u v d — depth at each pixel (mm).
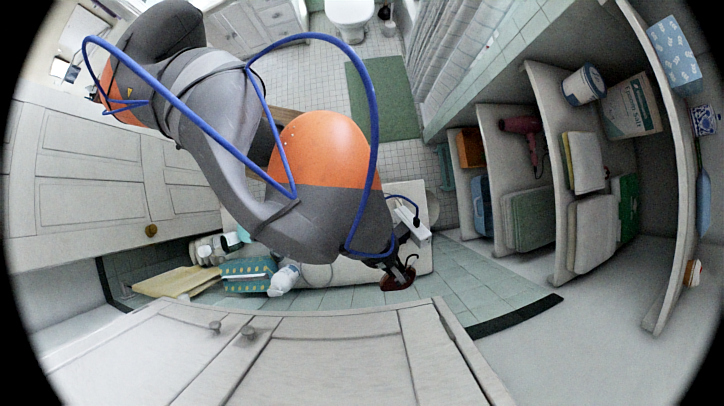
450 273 745
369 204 220
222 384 121
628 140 414
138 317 186
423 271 734
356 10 1137
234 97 171
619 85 286
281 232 173
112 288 420
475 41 605
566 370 168
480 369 133
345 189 194
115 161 491
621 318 176
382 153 1574
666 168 243
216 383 120
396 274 351
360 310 296
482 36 567
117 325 133
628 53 198
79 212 252
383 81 1567
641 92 208
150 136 757
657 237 290
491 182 775
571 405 99
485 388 110
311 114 205
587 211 348
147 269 704
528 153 774
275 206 184
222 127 167
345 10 1137
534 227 637
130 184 581
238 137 188
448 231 1513
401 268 393
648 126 220
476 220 1099
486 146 774
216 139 100
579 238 361
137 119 150
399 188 734
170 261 909
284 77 1574
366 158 218
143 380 75
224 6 832
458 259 877
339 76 1574
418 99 1372
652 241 300
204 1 837
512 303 436
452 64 799
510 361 257
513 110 774
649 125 215
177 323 221
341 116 208
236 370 148
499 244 774
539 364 216
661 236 273
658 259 208
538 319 338
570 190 414
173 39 160
